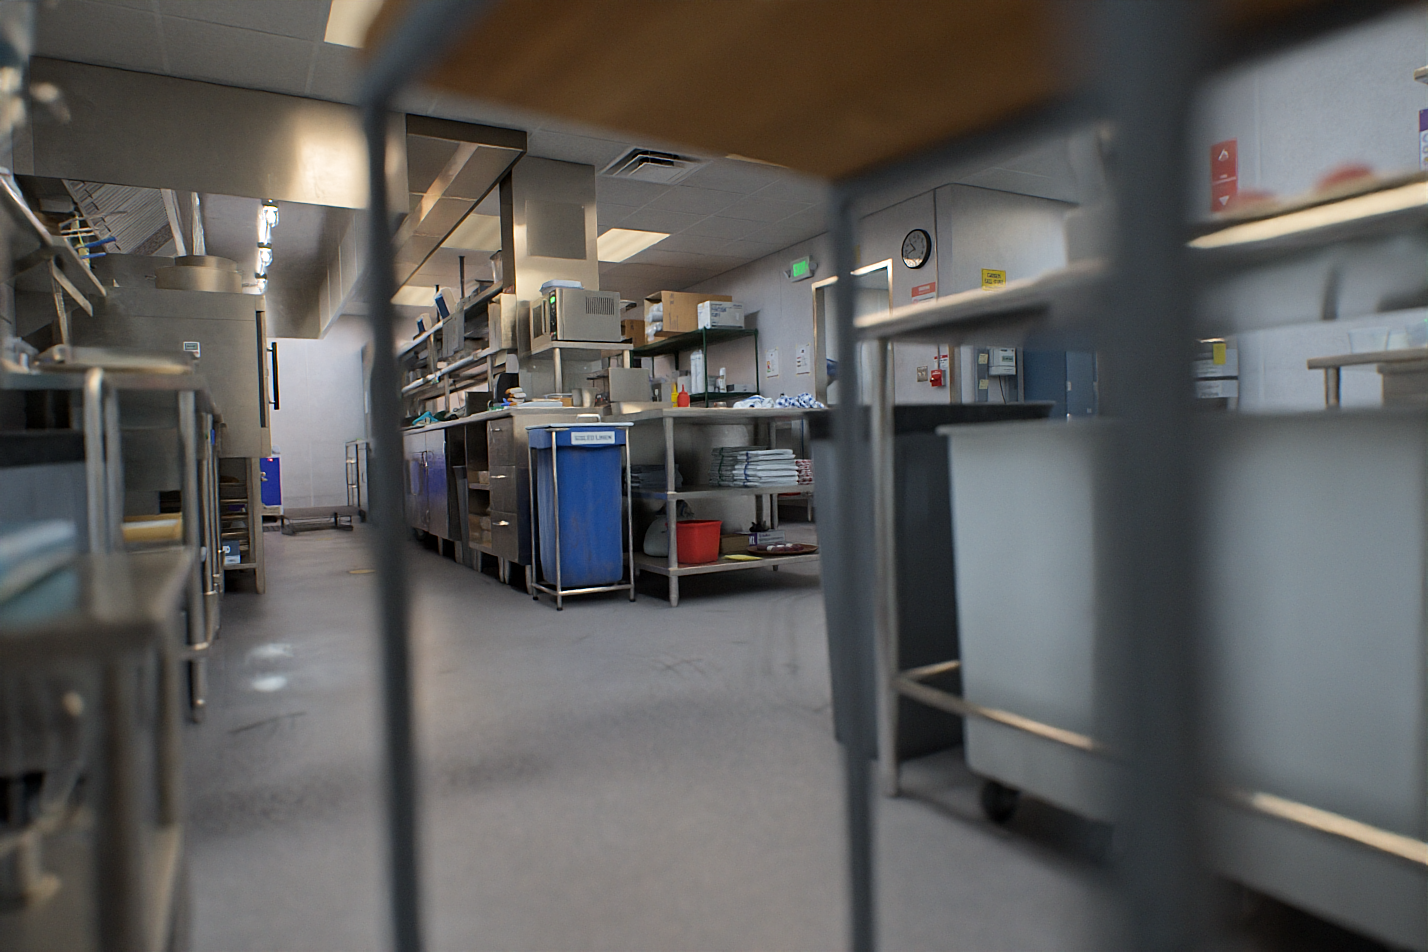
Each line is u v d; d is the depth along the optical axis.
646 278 9.359
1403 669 0.945
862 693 0.905
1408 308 1.440
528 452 4.038
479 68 0.612
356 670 2.784
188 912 1.184
